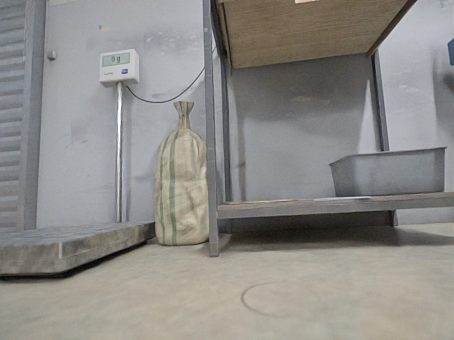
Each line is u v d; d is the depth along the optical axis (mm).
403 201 692
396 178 844
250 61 1254
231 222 1294
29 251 576
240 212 749
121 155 1327
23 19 1585
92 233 725
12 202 1427
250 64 1281
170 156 1004
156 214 1033
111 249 769
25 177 1420
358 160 861
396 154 846
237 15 938
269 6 904
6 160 1472
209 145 781
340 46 1173
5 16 1621
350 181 902
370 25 1040
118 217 1279
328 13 957
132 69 1331
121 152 1328
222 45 1288
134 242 921
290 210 730
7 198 1438
